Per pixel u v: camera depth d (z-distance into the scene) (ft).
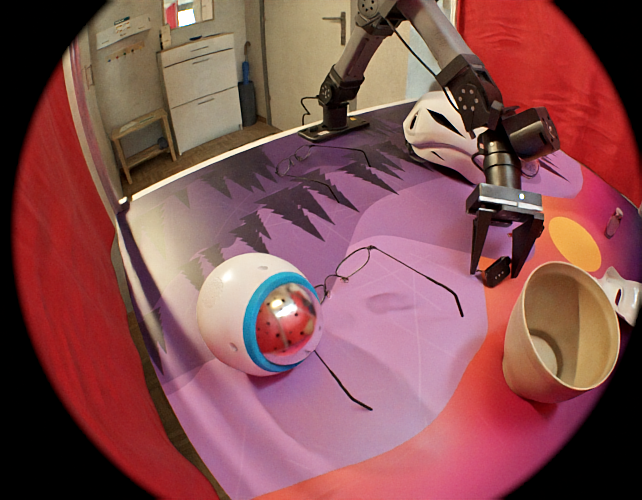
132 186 6.553
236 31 7.182
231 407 0.823
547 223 1.521
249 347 0.701
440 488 0.573
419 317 1.103
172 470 0.452
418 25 1.170
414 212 1.586
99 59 4.706
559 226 1.500
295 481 0.632
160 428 0.683
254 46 7.437
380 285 1.228
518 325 0.710
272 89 7.830
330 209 1.605
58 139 0.811
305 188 1.754
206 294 0.765
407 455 0.692
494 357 0.932
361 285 1.230
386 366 0.954
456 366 0.928
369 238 1.438
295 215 1.570
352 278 1.258
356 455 0.707
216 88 7.246
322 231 1.477
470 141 1.612
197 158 7.408
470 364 0.926
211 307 0.738
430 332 1.048
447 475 0.608
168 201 1.694
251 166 1.967
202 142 8.097
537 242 1.396
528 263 1.283
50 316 0.396
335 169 1.915
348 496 0.589
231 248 1.390
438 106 1.670
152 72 6.213
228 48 6.717
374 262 1.324
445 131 1.658
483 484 0.543
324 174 1.869
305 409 0.837
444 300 1.156
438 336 1.032
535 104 2.513
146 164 7.429
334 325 1.089
